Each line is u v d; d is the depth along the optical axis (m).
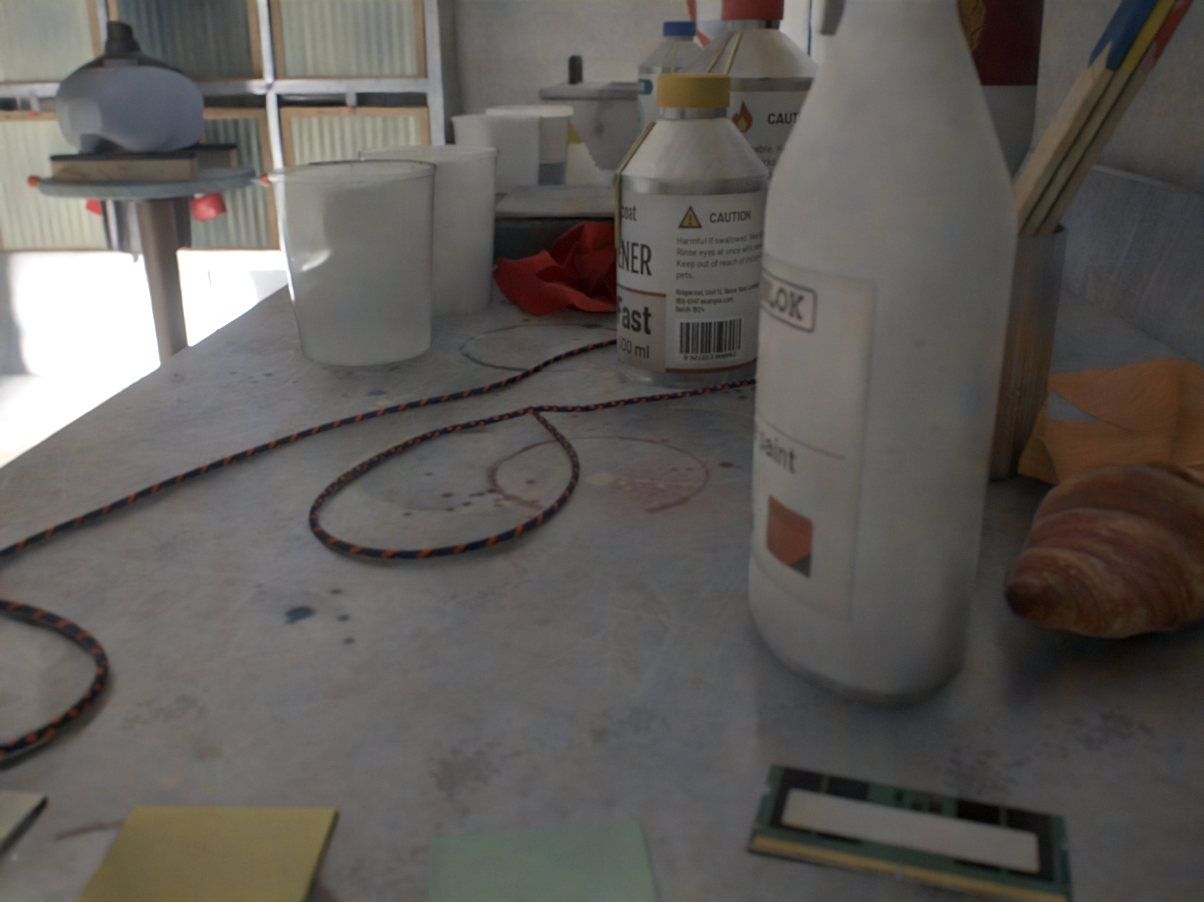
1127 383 0.524
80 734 0.279
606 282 0.745
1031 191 0.426
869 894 0.225
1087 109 0.414
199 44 3.482
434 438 0.496
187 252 3.696
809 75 0.636
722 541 0.390
